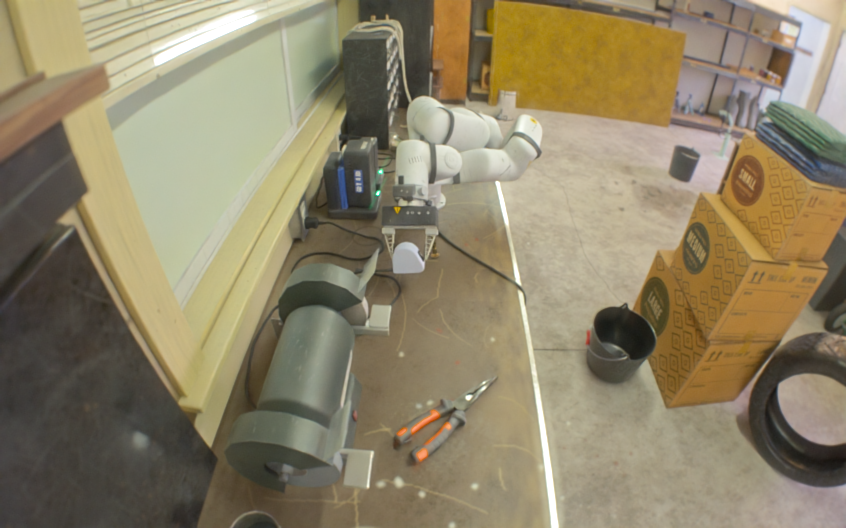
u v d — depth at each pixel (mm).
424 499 607
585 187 3253
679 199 3198
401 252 896
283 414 476
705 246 1465
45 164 171
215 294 714
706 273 1452
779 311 1291
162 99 583
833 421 1515
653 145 4100
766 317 1317
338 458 506
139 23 427
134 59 432
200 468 418
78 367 244
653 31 3976
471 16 4518
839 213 1016
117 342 292
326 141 1256
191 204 716
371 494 611
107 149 373
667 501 1373
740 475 1404
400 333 870
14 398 181
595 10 4367
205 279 745
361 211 1171
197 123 705
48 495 197
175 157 646
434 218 899
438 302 940
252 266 799
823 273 1150
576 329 2096
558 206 3009
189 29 550
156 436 340
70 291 237
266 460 482
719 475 1422
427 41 1741
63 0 263
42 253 213
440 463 654
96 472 251
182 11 515
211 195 790
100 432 262
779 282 1204
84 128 332
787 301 1255
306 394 532
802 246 1116
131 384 308
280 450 457
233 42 796
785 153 1089
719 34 4259
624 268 2476
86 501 234
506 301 943
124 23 396
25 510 174
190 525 381
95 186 361
